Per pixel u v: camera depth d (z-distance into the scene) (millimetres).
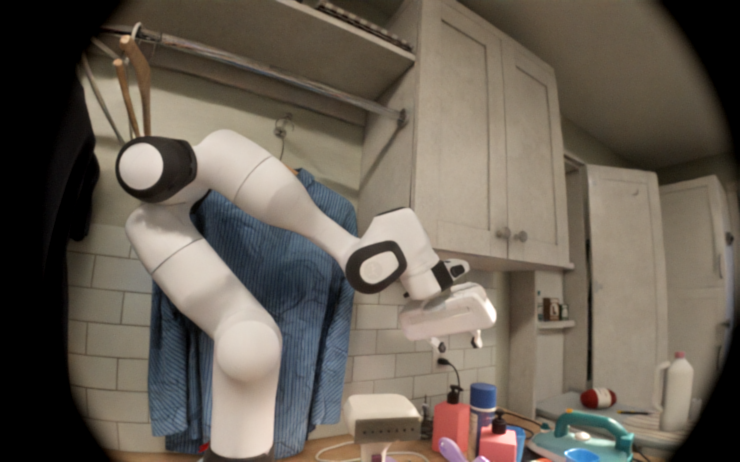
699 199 1650
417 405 1036
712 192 1577
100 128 674
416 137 762
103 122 679
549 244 989
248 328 460
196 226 704
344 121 1027
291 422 735
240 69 854
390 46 775
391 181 838
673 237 1768
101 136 675
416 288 584
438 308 601
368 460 453
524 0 1069
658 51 1181
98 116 672
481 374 1201
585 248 1490
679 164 2207
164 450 657
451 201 800
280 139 915
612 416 1059
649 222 1487
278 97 905
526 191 970
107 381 619
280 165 532
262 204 509
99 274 642
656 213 1493
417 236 573
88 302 622
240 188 499
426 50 811
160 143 431
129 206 698
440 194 784
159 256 475
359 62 828
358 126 1058
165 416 604
